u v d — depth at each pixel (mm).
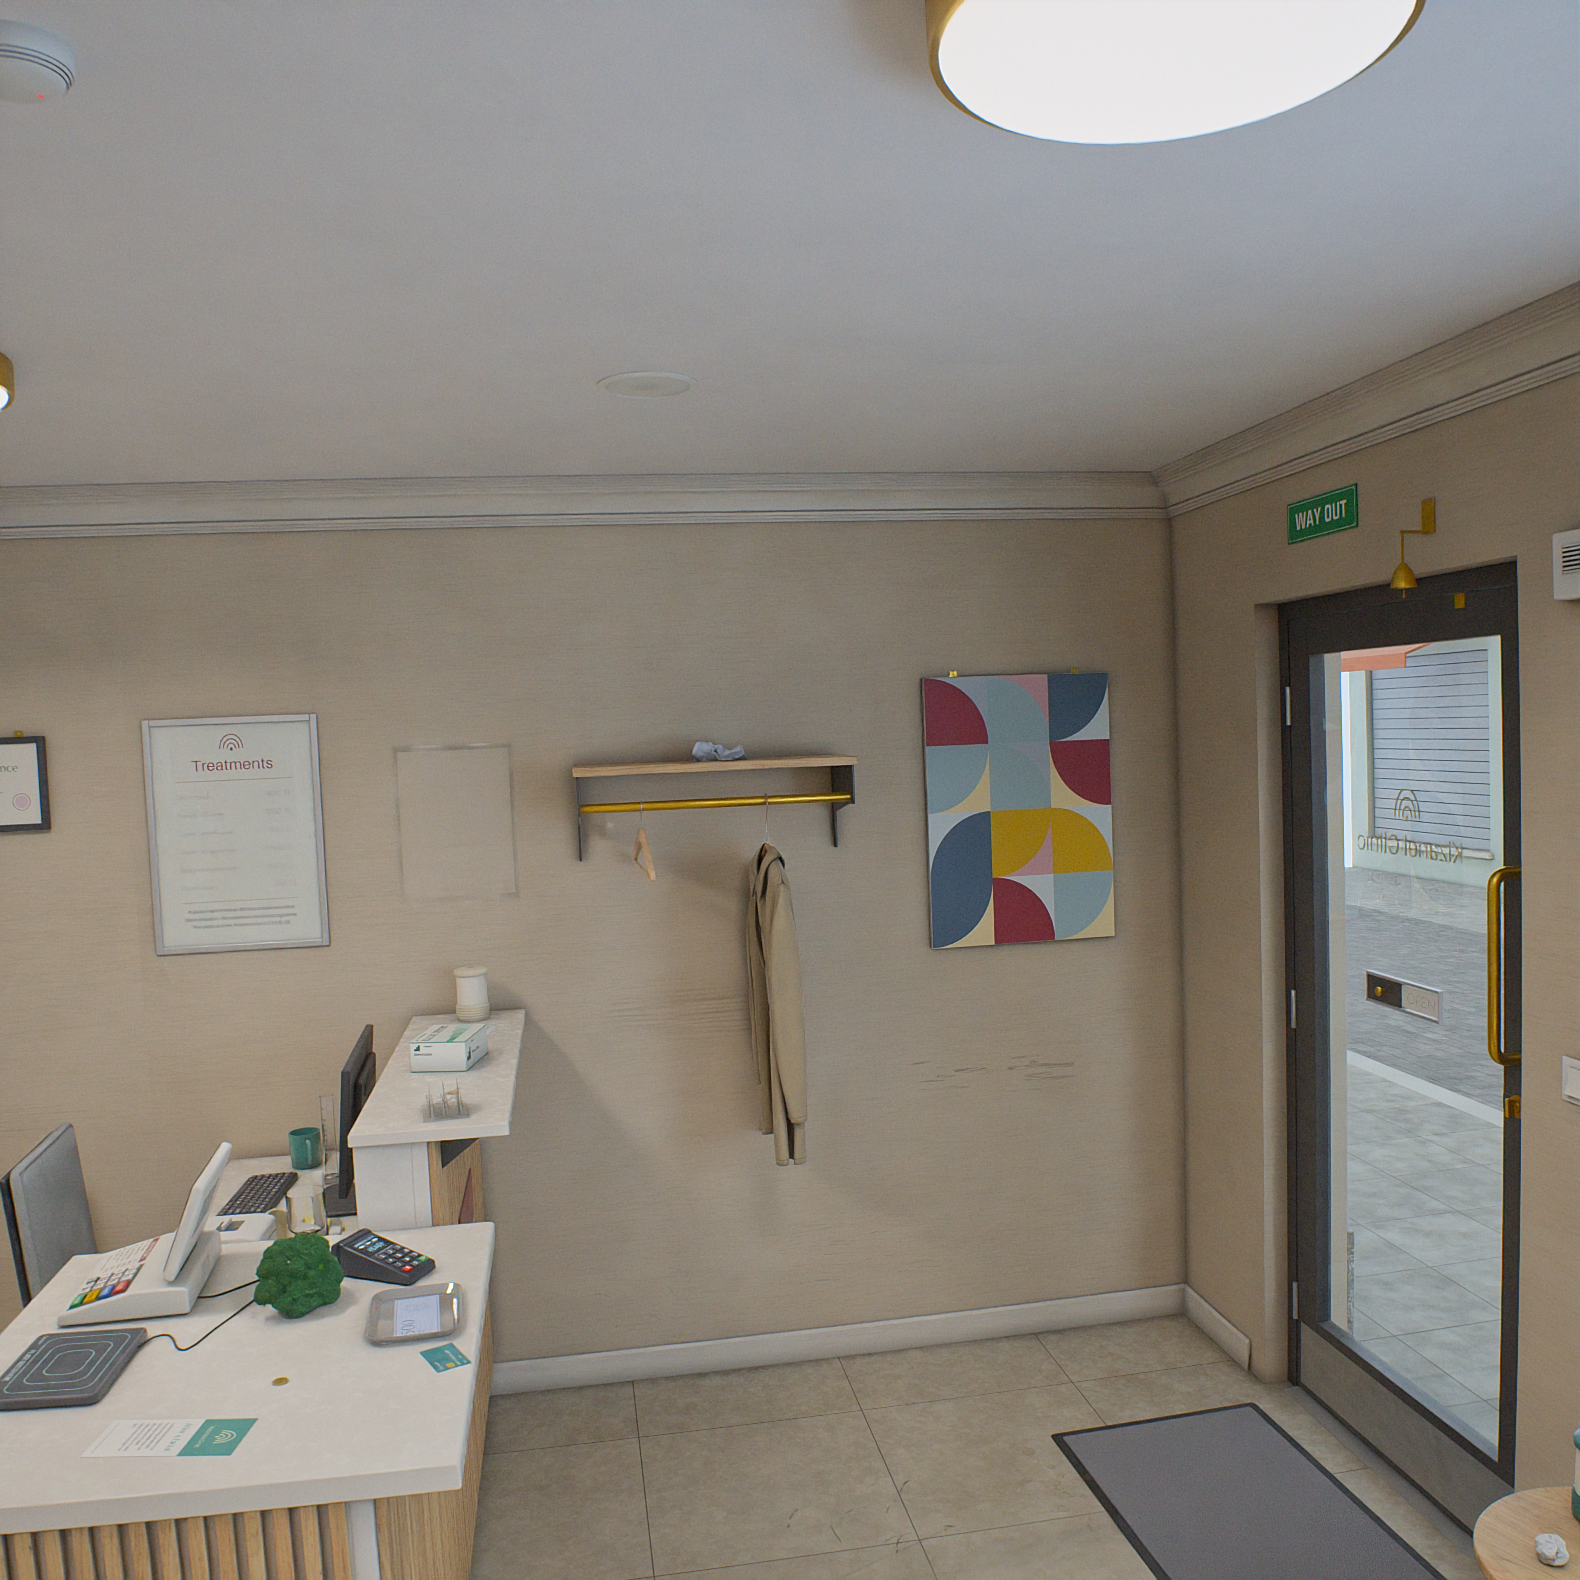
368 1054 3321
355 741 3565
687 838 3726
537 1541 2995
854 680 3785
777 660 3746
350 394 2609
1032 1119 3935
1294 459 3204
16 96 1265
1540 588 2422
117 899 3480
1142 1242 4013
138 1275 2236
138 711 3468
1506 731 2634
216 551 3483
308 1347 2059
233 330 2165
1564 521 2351
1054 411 3011
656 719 3697
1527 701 2473
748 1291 3815
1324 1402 3405
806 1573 2846
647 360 2469
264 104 1396
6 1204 2935
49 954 3457
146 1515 1648
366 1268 2314
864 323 2293
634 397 2715
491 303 2100
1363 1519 2922
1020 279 2087
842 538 3761
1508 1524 2062
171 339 2193
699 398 2772
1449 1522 2888
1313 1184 3428
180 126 1434
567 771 3663
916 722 3821
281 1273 2160
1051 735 3867
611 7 1242
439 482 3488
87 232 1714
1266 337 2454
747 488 3645
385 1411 1852
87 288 1924
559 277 1995
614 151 1563
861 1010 3832
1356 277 2116
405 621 3573
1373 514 2925
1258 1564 2786
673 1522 3056
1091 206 1790
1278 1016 3530
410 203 1686
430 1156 2575
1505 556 2511
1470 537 2608
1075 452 3491
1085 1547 2892
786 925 3271
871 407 2912
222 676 3500
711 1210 3786
